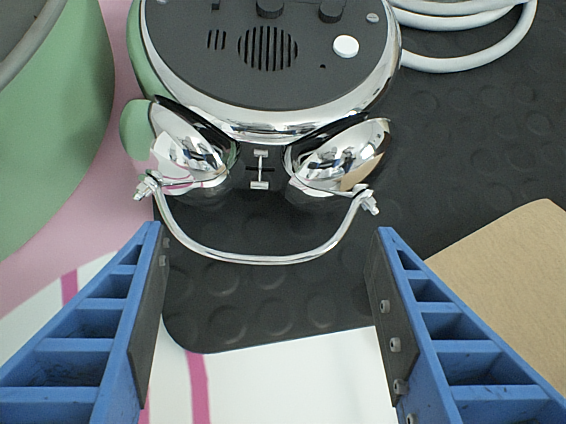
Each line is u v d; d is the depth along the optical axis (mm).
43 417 85
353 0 197
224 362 193
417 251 218
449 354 98
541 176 244
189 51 176
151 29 179
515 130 255
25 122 162
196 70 172
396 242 126
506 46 272
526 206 197
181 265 204
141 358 102
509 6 287
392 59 189
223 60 176
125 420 93
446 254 195
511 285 187
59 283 200
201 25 182
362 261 214
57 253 205
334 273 210
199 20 183
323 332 198
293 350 198
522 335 180
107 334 106
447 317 108
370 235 220
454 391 89
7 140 158
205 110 169
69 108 185
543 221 192
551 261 186
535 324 181
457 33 283
